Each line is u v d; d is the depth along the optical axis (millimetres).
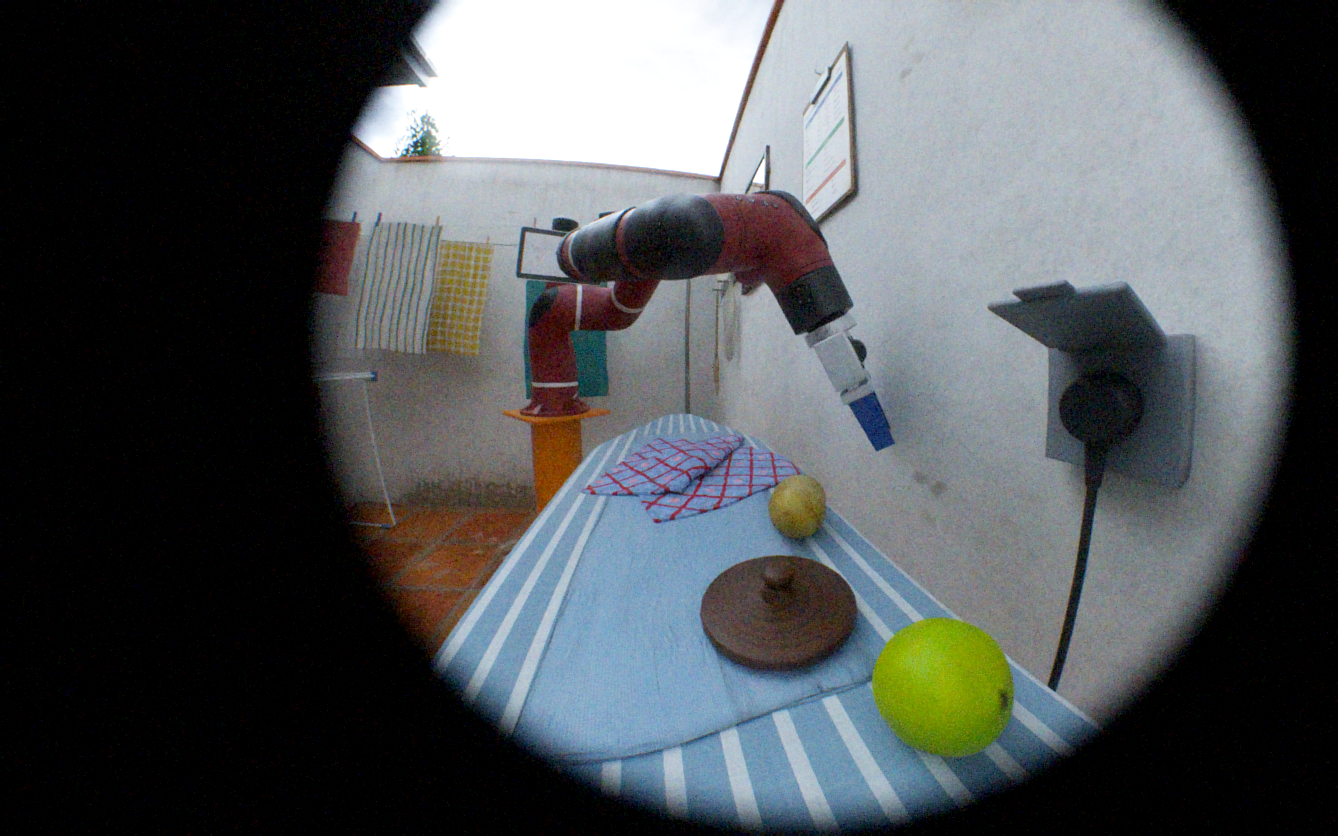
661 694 137
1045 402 227
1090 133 185
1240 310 113
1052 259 223
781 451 838
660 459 509
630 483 434
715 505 389
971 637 122
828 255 375
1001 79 249
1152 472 134
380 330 1050
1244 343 111
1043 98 214
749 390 1205
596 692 130
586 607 198
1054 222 219
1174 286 145
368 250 1025
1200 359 132
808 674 159
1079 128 192
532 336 798
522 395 1820
